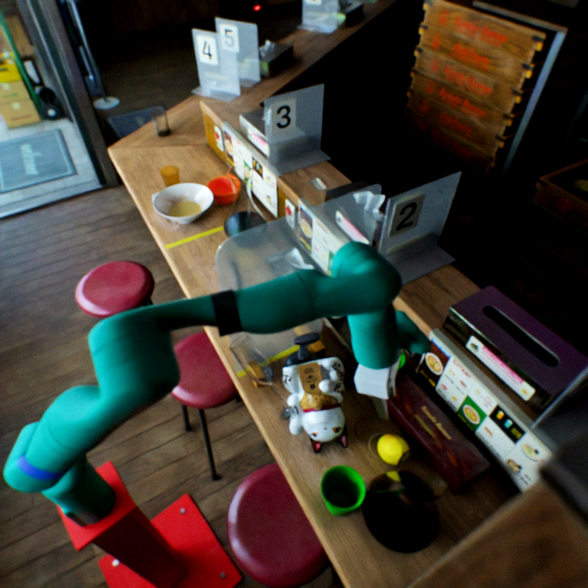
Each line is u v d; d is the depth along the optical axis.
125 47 5.463
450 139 2.038
